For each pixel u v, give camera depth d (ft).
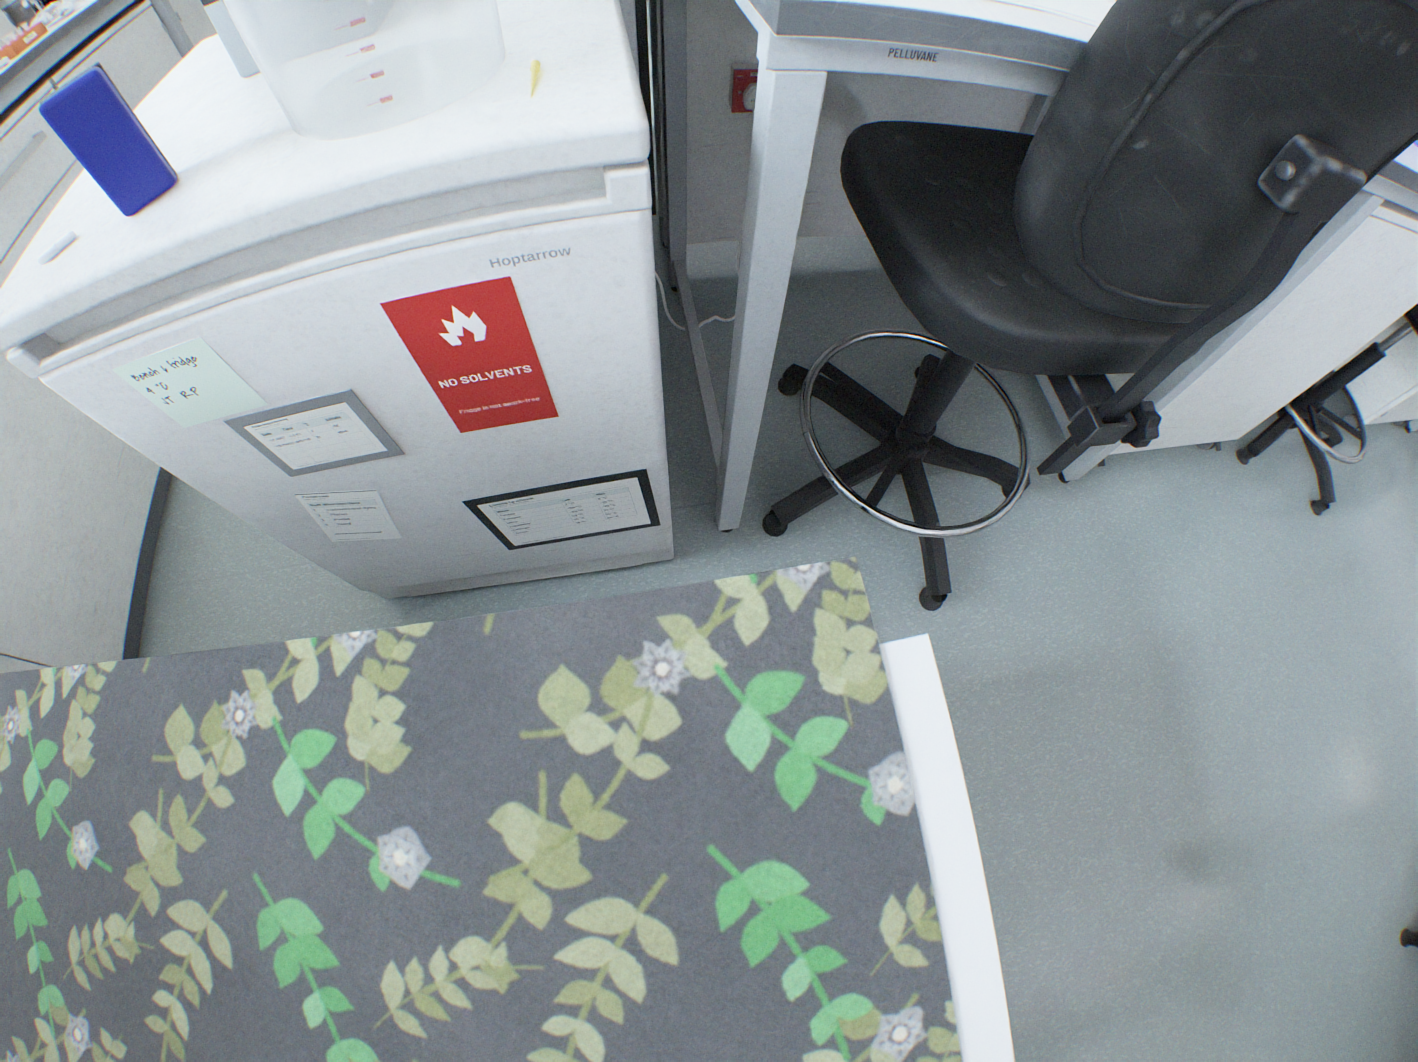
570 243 1.181
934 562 3.199
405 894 0.757
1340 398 4.326
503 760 0.851
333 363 1.353
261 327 1.163
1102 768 2.959
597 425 1.901
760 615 0.951
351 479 1.904
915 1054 0.663
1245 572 3.475
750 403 2.238
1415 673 3.064
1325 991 2.144
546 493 2.281
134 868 0.717
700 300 4.325
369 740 0.853
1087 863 2.732
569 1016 0.693
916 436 3.173
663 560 3.483
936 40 0.860
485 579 3.181
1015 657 3.251
